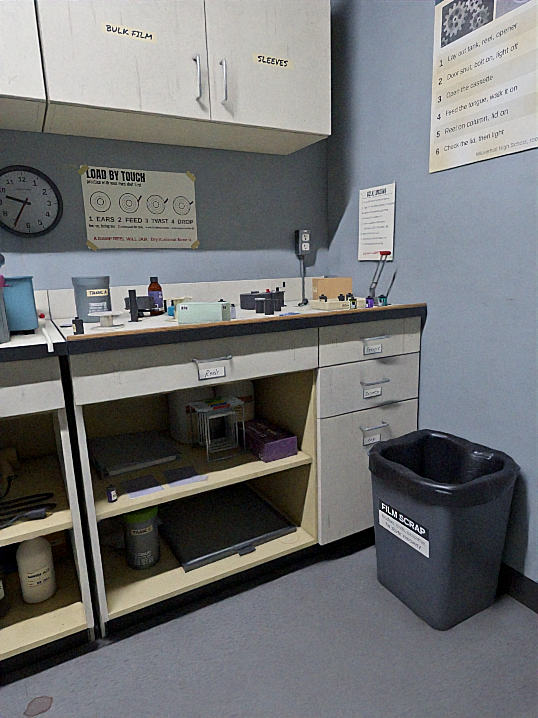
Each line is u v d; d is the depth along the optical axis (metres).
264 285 1.939
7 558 1.496
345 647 1.293
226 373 1.307
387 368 1.599
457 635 1.321
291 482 1.704
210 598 1.502
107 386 1.155
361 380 1.551
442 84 1.440
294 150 1.827
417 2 1.489
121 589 1.384
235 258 1.876
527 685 1.160
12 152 1.457
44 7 1.172
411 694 1.146
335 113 1.918
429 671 1.208
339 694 1.153
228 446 1.667
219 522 1.702
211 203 1.790
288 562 1.647
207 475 1.426
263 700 1.143
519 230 1.288
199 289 1.806
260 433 1.595
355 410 1.561
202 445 1.623
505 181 1.306
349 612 1.421
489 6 1.275
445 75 1.426
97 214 1.603
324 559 1.680
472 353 1.477
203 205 1.777
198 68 1.345
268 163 1.875
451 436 1.557
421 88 1.519
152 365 1.201
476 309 1.443
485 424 1.469
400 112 1.610
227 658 1.270
